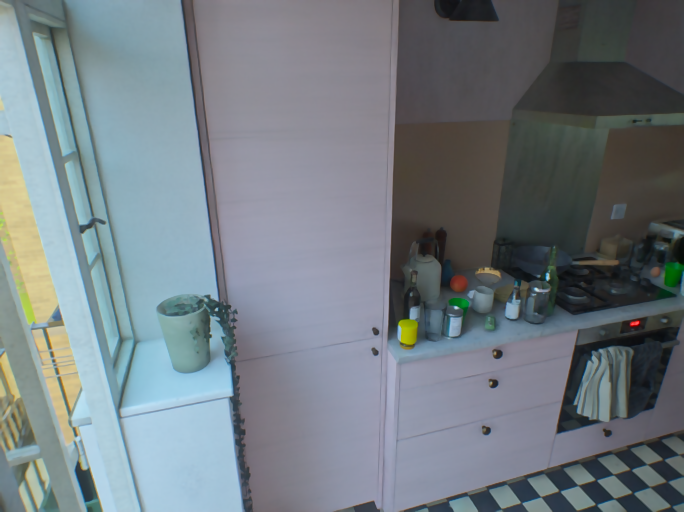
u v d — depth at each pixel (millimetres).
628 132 2339
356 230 1496
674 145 2462
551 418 2029
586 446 2188
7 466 564
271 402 1649
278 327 1544
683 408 2316
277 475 1786
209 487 1231
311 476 1842
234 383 1266
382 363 1733
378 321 1657
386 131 1402
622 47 1958
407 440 1810
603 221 2513
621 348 1912
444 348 1663
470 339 1719
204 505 1249
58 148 871
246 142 1292
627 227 2583
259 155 1316
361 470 1914
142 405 1086
